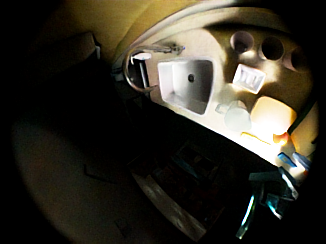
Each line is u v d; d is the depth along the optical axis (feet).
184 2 0.259
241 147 3.149
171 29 0.760
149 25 0.725
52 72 0.274
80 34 0.311
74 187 1.340
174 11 0.420
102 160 5.930
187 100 2.158
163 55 1.435
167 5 0.320
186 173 4.996
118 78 4.129
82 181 2.058
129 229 1.413
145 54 1.560
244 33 0.242
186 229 5.034
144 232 1.683
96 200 1.870
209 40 0.678
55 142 1.643
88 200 1.463
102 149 7.592
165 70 1.959
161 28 0.773
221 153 4.691
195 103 1.977
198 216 16.161
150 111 5.512
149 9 0.366
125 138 10.301
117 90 7.012
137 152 13.105
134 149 12.618
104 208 1.806
